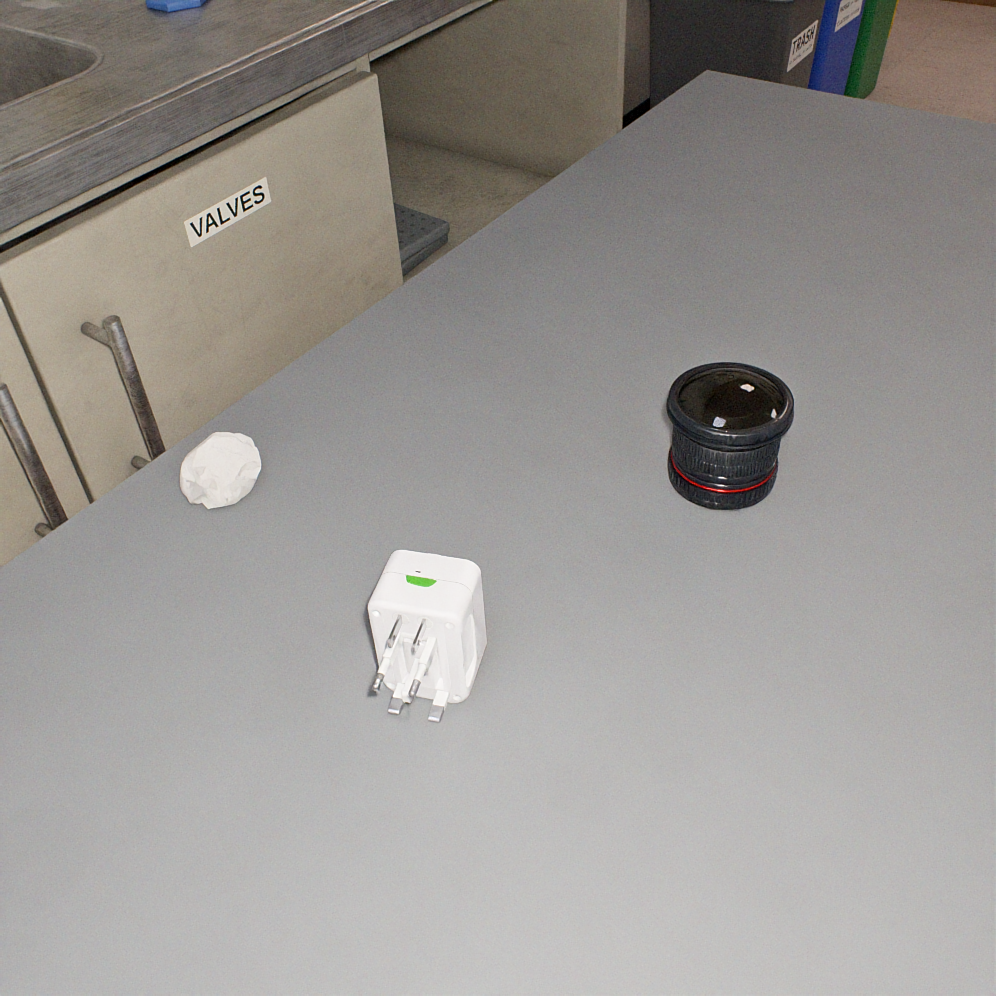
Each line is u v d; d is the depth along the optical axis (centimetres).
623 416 73.1
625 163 103.4
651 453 69.9
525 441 71.5
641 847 48.7
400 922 46.6
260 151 83.5
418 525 65.8
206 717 55.5
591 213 95.9
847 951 44.7
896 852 47.9
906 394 73.4
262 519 66.9
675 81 240.1
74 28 84.4
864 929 45.3
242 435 69.3
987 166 99.0
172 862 49.3
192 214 80.1
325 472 70.1
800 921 45.7
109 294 76.4
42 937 46.9
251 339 90.4
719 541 63.4
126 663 58.5
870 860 47.7
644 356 78.4
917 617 58.2
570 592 60.9
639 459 69.5
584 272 88.0
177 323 82.8
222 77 74.8
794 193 96.8
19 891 48.6
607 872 47.8
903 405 72.4
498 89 142.1
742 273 86.6
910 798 49.9
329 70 83.1
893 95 290.0
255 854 49.4
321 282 95.3
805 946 44.9
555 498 67.0
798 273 86.2
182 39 81.1
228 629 60.0
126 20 85.3
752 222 93.1
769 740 52.7
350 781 52.1
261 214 86.1
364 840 49.6
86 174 68.5
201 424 89.1
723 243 90.5
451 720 54.6
